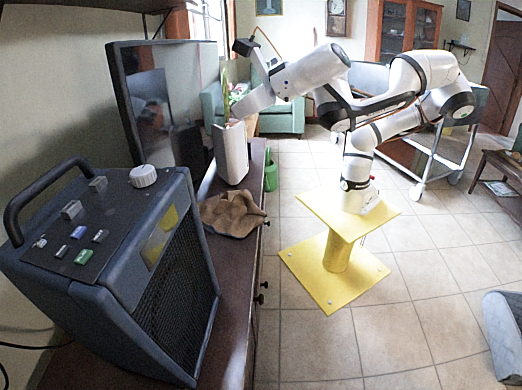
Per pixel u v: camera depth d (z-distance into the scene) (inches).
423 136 108.22
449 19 85.30
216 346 14.79
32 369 11.74
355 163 32.27
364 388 27.04
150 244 8.27
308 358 32.16
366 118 20.99
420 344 30.95
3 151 11.68
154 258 8.53
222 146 29.20
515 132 113.18
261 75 21.66
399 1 75.57
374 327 35.15
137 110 14.36
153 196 9.48
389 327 34.66
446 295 37.62
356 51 103.64
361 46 101.83
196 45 24.76
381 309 37.82
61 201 9.59
